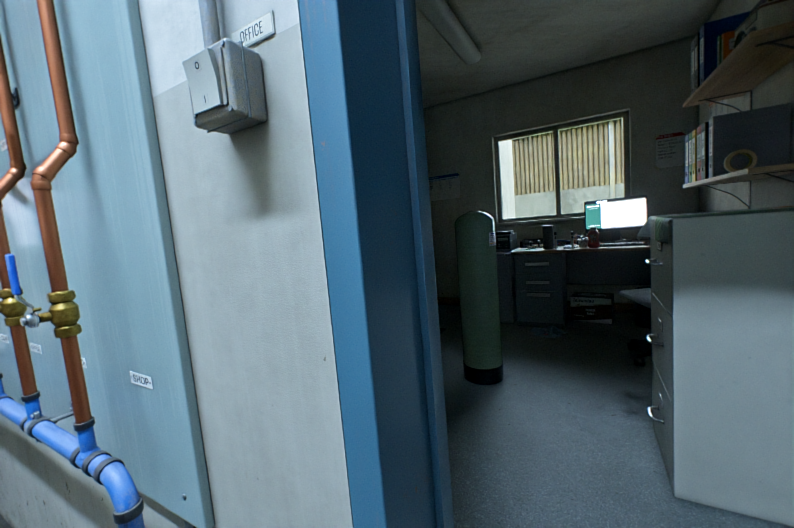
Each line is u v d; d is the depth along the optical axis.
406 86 0.447
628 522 1.166
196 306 0.522
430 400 0.489
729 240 1.089
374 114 0.390
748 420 1.121
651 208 3.258
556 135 3.661
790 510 1.099
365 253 0.367
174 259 0.530
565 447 1.563
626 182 3.409
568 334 2.988
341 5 0.341
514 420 1.802
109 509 0.813
